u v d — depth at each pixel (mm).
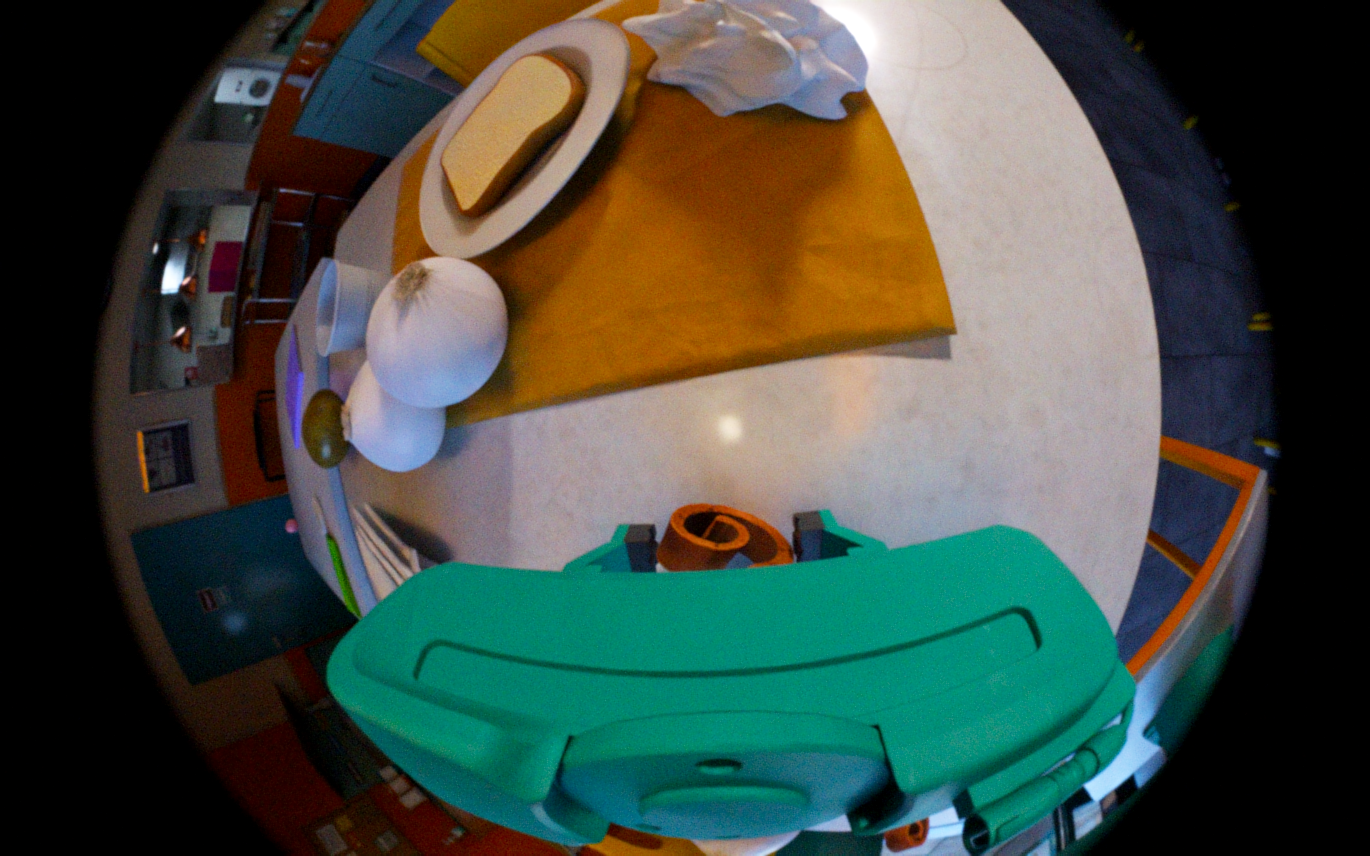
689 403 173
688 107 154
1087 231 87
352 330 190
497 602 89
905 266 129
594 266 185
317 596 1527
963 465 129
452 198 215
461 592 92
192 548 663
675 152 161
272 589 1203
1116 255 80
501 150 178
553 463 210
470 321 164
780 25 98
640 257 174
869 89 119
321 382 437
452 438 249
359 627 63
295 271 1477
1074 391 103
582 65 163
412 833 592
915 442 137
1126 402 88
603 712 58
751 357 160
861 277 137
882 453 143
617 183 175
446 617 80
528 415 213
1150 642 102
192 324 1770
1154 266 377
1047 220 97
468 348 166
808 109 126
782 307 152
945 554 85
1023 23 327
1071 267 95
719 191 156
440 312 153
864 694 54
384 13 415
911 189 122
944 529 134
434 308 151
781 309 153
